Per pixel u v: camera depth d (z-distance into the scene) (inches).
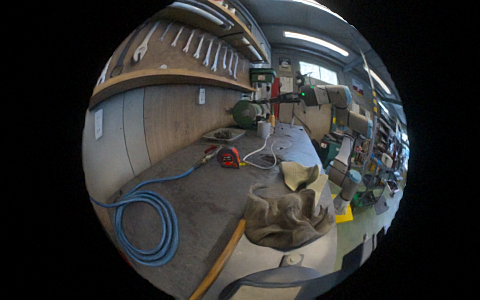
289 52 74.58
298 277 1.98
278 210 8.08
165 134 16.54
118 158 7.02
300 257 3.90
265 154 20.14
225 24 10.53
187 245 5.02
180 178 12.01
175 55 11.00
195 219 7.69
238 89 36.01
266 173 14.90
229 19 9.48
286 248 5.36
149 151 13.55
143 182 9.46
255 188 10.09
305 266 3.11
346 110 9.32
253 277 2.81
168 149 17.77
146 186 9.56
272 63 87.74
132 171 9.97
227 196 10.86
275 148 22.91
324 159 80.80
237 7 12.22
